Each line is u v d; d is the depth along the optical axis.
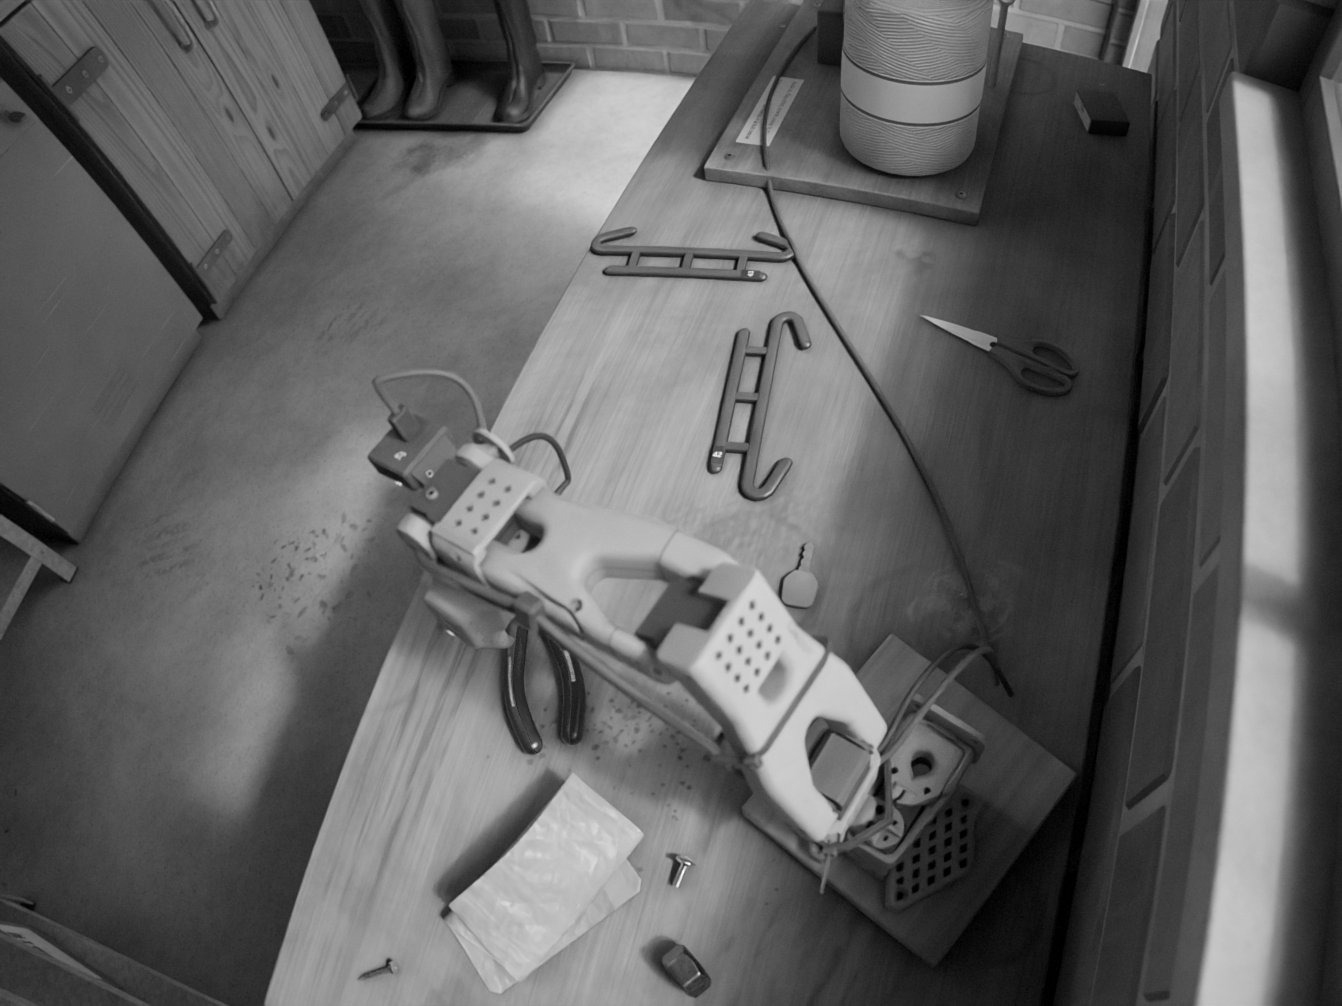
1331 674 0.352
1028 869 0.575
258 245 1.829
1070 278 0.749
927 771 0.576
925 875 0.538
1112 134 0.829
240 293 1.876
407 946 0.546
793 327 0.718
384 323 1.828
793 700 0.389
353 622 1.578
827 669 0.403
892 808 0.484
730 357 0.705
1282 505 0.380
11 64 1.216
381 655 1.558
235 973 1.356
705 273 0.730
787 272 0.740
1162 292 0.702
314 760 1.488
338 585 1.604
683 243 0.751
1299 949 0.315
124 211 1.500
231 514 1.656
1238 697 0.348
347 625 1.576
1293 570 0.368
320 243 1.929
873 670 0.598
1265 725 0.344
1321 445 0.393
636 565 0.386
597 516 0.386
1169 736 0.462
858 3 0.609
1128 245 0.769
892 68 0.647
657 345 0.709
